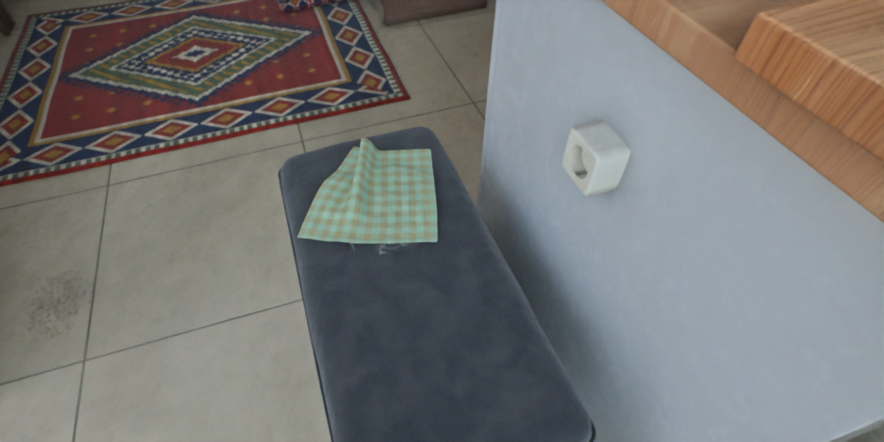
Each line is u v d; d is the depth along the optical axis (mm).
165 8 2149
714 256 432
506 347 586
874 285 308
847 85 267
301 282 689
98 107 1675
